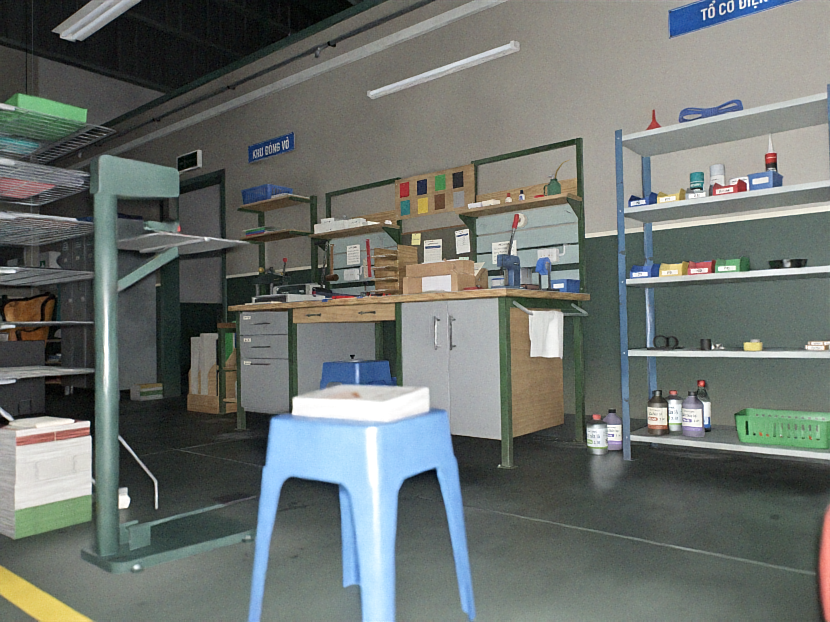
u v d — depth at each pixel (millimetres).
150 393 6259
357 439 1206
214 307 10539
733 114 2746
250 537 1954
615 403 3490
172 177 1950
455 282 3213
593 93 3583
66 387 6966
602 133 3547
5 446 2065
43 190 2797
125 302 6332
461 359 3077
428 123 4329
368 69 4689
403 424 1265
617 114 3494
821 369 2885
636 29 3431
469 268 3281
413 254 4273
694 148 3238
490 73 4017
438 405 3163
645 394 3387
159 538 1905
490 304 2975
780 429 2896
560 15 3714
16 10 8467
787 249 2973
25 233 2765
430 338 3198
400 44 4493
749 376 3071
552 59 3745
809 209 2918
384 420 1255
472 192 4025
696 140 3076
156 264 1912
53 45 8813
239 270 5675
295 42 5205
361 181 4726
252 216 5561
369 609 1157
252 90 5573
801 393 2933
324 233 4640
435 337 3124
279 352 3948
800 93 2944
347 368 3577
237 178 5704
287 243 5259
